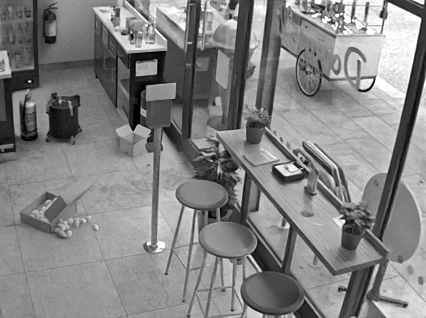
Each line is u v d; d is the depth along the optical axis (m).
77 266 4.170
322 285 4.201
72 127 5.688
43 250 4.286
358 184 5.493
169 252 4.412
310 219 3.078
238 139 3.804
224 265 4.329
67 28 7.208
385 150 6.153
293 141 6.156
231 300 3.846
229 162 4.239
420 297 4.116
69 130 5.678
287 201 3.214
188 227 4.708
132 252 4.373
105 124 6.162
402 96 7.575
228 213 4.417
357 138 6.346
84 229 4.564
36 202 4.716
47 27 6.941
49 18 6.883
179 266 4.279
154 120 3.885
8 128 5.200
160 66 5.733
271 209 5.023
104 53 6.517
